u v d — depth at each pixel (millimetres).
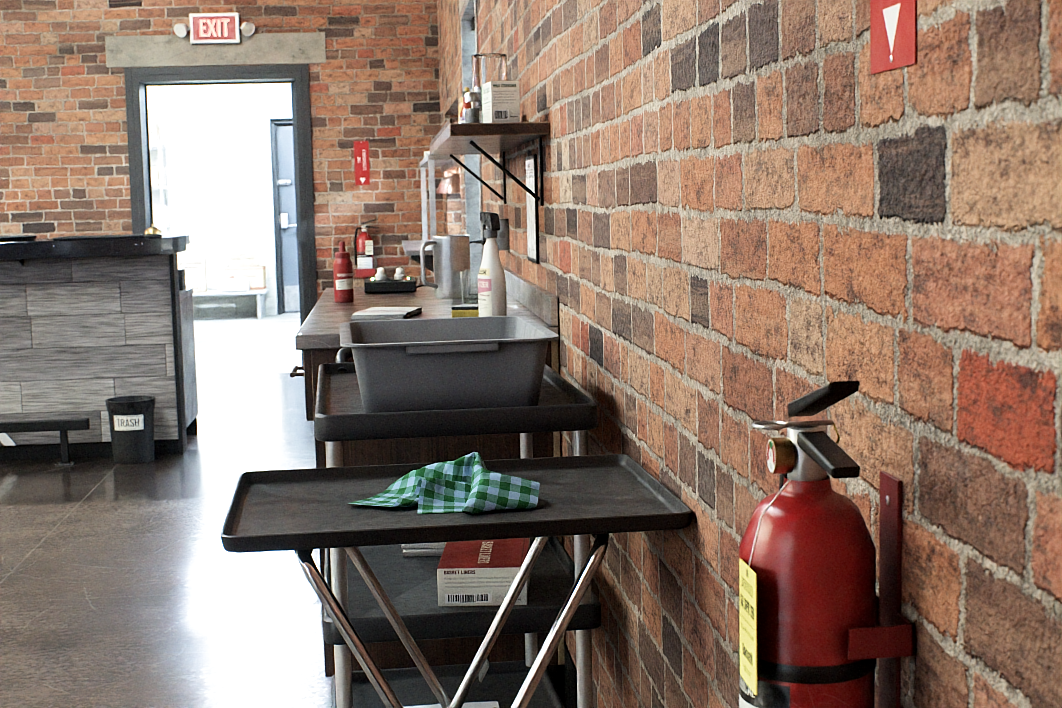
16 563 5098
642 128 2264
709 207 1814
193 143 15580
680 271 2009
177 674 3860
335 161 10147
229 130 15603
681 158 1975
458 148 4395
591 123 2816
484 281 3514
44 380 7153
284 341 12923
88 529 5613
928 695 1112
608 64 2579
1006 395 953
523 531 1924
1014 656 952
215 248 15726
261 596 4610
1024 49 906
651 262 2228
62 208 10000
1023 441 929
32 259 7079
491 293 3508
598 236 2776
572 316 3213
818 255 1362
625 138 2426
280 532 1969
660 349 2179
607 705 2874
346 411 2653
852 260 1262
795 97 1418
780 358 1508
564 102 3221
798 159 1416
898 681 1173
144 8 9906
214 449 7372
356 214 10202
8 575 4933
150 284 7147
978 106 980
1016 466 941
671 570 2151
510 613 2530
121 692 3725
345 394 2884
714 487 1842
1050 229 880
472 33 7053
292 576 4848
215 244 15721
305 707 3590
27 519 5815
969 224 1004
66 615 4437
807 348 1409
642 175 2279
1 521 5787
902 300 1142
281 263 15994
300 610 4444
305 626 4275
